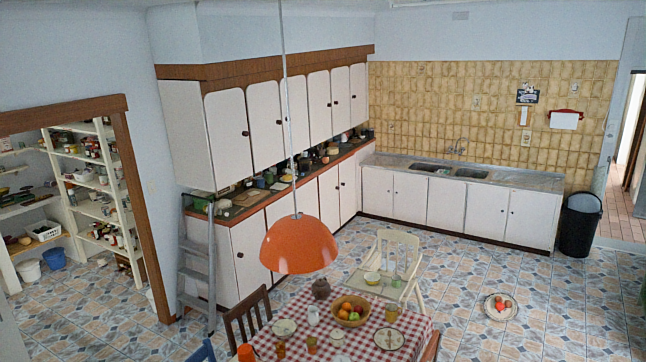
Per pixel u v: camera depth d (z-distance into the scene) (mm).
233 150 3381
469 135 4973
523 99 4511
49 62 2516
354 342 2354
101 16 2741
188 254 3600
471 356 3166
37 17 2420
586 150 4366
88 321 3772
